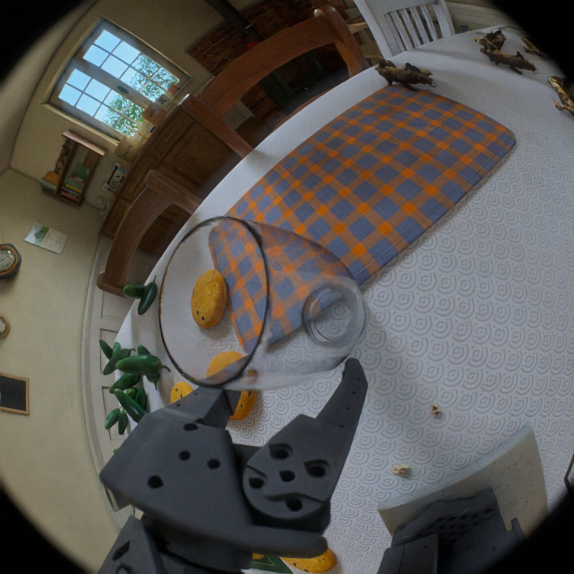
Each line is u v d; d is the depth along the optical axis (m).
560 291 0.061
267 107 1.702
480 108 0.114
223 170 1.720
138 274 1.760
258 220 0.253
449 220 0.134
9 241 0.565
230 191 0.319
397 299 0.147
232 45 0.992
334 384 0.156
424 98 0.159
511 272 0.095
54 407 0.525
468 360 0.104
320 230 0.199
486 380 0.090
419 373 0.123
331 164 0.214
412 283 0.143
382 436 0.121
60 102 0.587
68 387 0.684
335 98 0.252
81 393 0.743
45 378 0.567
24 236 0.717
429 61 0.162
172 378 0.283
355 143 0.203
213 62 1.083
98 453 0.573
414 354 0.129
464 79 0.124
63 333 0.835
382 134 0.185
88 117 0.938
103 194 1.582
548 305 0.068
